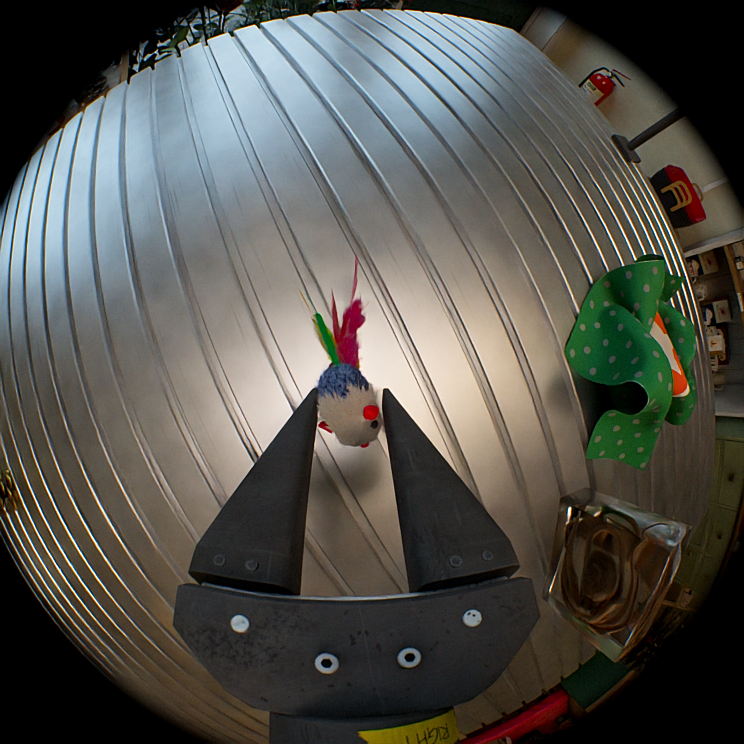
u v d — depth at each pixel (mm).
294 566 86
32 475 151
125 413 179
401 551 211
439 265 220
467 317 222
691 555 814
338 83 210
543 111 255
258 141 198
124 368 180
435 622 60
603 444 235
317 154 206
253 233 198
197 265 191
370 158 214
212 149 191
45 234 161
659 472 271
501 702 232
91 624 147
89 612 150
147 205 182
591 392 243
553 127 255
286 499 107
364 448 208
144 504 179
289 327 202
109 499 172
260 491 109
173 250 193
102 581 165
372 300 211
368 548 207
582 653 259
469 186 227
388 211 214
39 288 158
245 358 197
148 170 181
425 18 237
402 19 229
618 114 754
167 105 180
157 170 188
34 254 153
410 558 94
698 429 300
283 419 200
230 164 195
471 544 89
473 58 242
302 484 120
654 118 567
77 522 162
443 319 219
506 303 228
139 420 181
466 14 627
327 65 209
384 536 209
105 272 176
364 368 209
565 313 239
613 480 250
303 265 216
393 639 56
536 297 239
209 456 191
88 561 163
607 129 285
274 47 199
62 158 152
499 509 224
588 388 242
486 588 68
